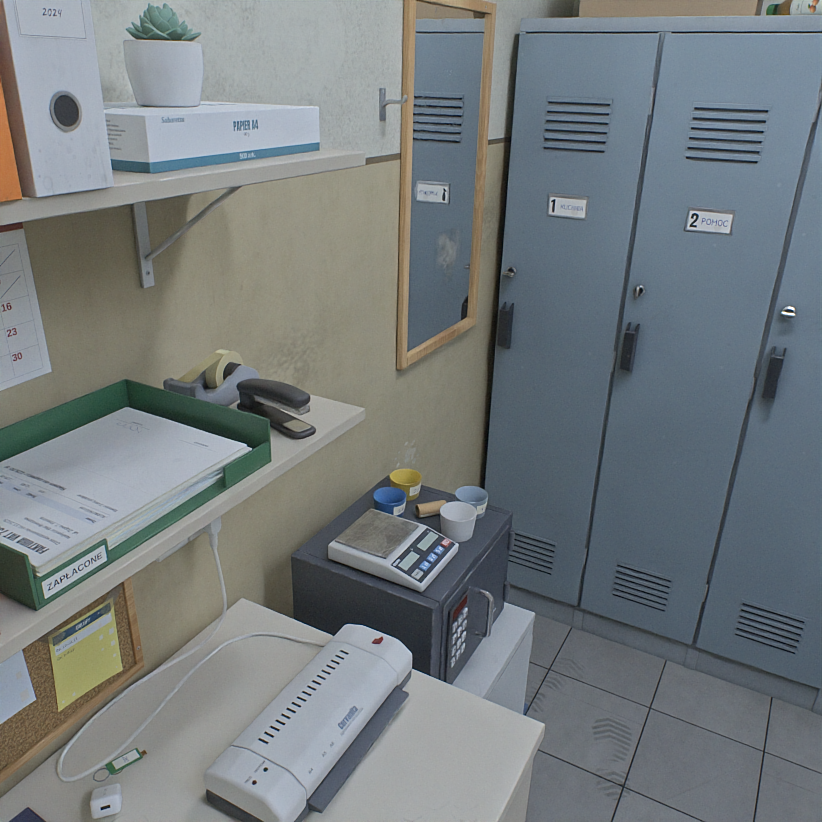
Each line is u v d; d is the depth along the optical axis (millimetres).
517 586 2556
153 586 1215
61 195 598
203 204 1127
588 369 2133
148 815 1001
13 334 897
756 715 2175
